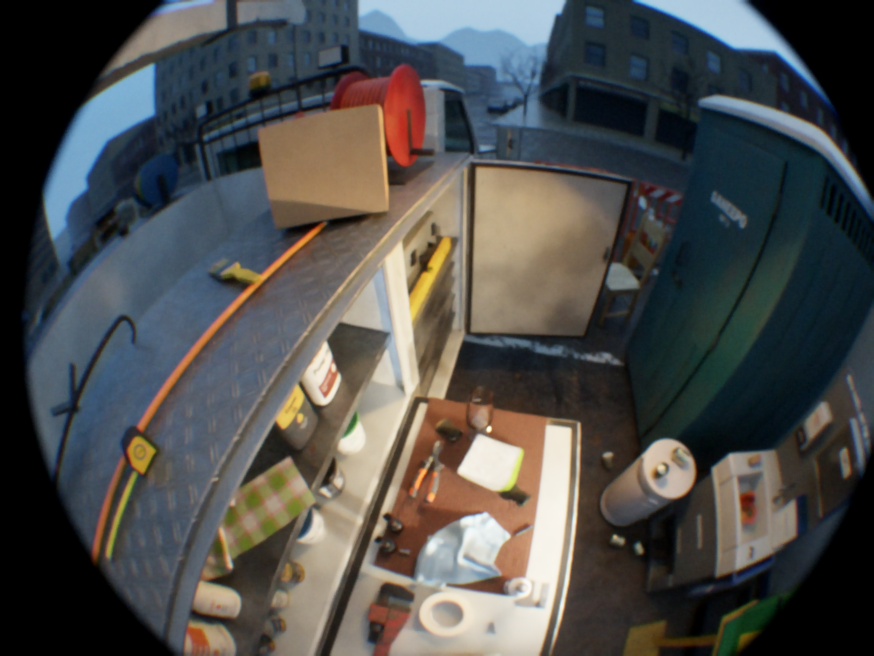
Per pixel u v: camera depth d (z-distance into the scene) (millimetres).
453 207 1439
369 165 603
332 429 617
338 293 479
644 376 1889
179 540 164
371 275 531
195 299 475
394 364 933
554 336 1922
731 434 1218
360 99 743
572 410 2110
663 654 602
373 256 581
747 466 816
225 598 253
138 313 1165
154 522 165
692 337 1331
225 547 365
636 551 1249
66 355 538
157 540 149
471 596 532
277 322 422
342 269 526
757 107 573
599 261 1535
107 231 3574
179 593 115
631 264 3582
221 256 603
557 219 1402
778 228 655
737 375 954
